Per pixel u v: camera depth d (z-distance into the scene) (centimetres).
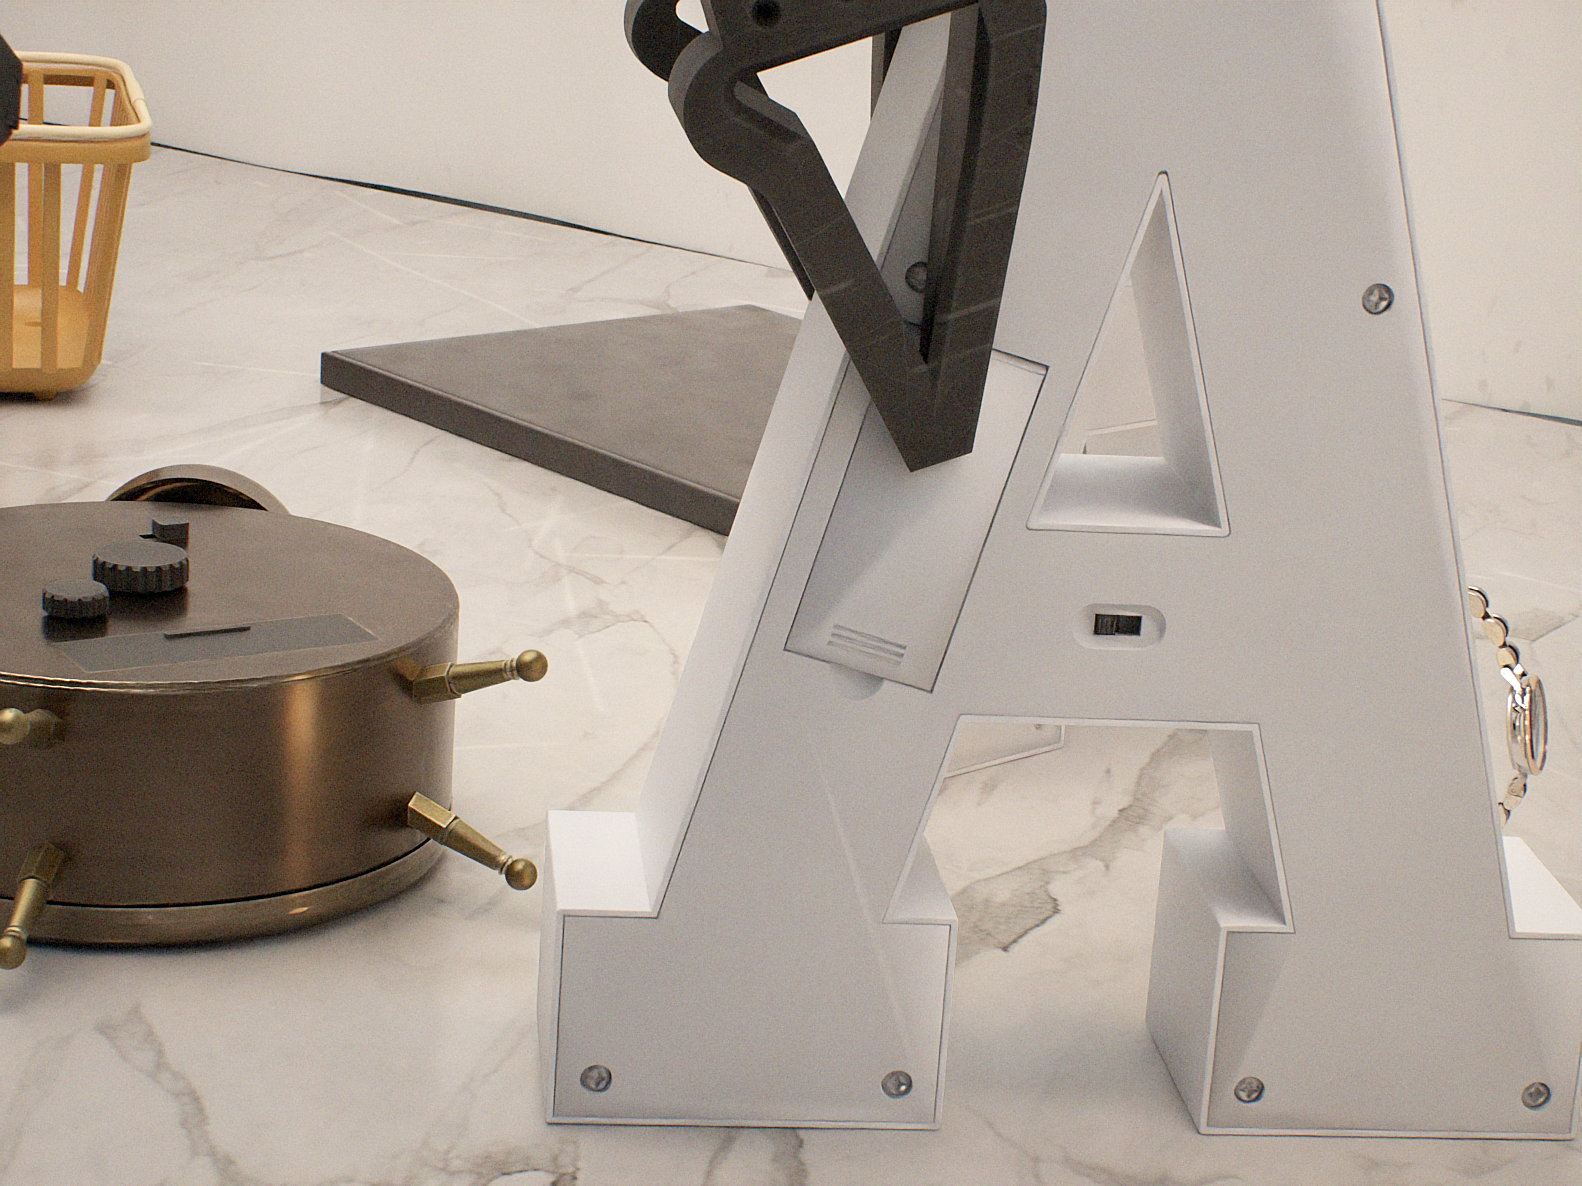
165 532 68.6
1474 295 111.6
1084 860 69.4
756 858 55.1
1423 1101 57.6
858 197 55.7
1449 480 54.7
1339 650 55.3
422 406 99.9
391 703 63.1
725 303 119.3
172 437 96.5
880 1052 56.3
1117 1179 55.5
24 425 96.6
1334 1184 55.9
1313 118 52.8
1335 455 54.4
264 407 100.5
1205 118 52.6
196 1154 54.1
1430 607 55.2
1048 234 52.9
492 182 133.7
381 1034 58.9
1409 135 111.6
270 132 138.2
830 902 55.5
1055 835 70.7
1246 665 55.2
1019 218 52.7
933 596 54.3
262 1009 59.6
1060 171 52.6
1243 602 54.9
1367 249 53.5
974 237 50.9
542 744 73.8
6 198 95.6
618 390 101.2
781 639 54.2
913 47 54.8
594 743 74.1
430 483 93.7
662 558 88.2
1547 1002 57.4
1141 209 52.9
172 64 140.8
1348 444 54.3
